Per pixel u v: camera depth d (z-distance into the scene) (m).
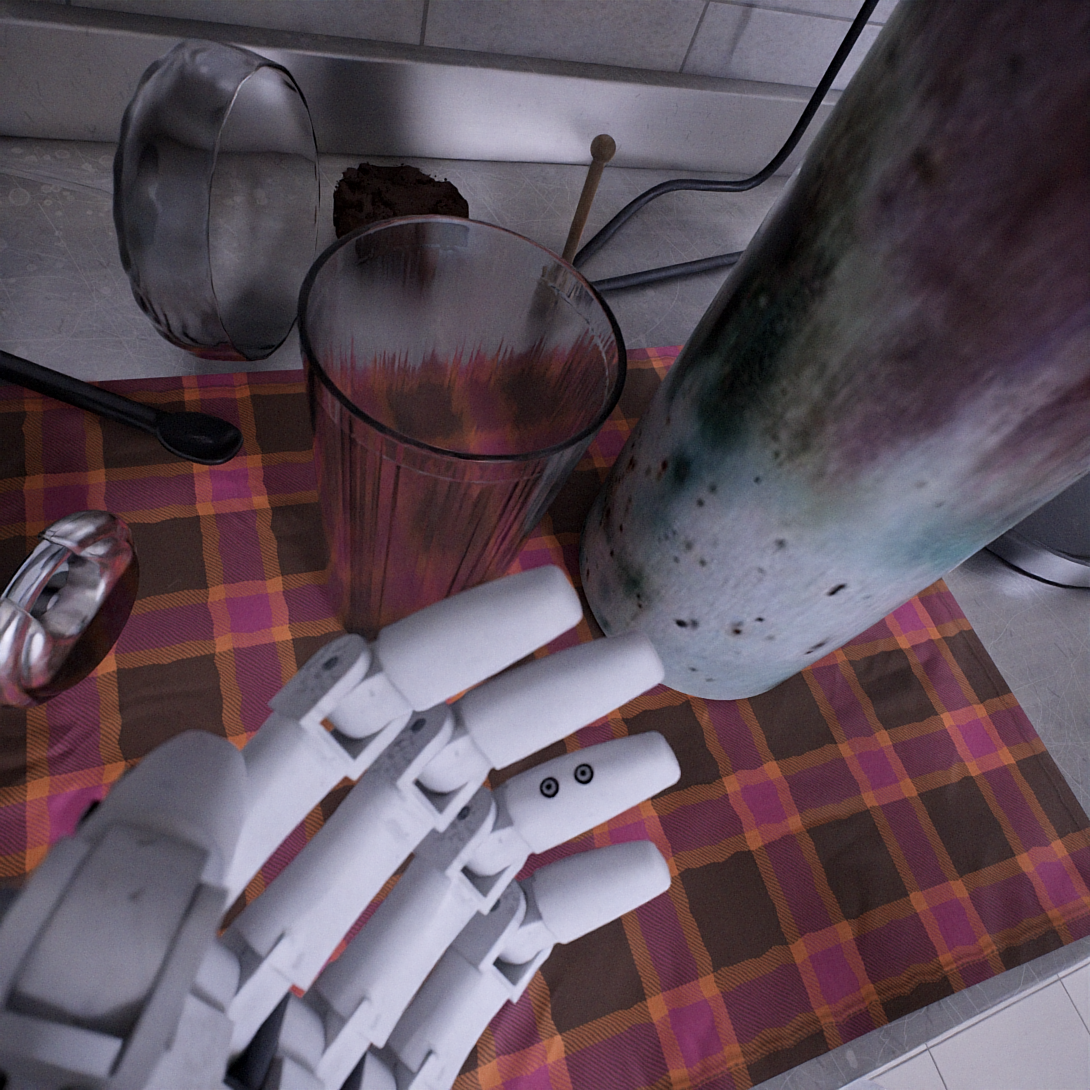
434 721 0.127
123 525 0.261
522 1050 0.255
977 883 0.330
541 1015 0.262
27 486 0.309
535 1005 0.263
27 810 0.253
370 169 0.431
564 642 0.337
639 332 0.456
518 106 0.477
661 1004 0.273
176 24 0.392
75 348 0.348
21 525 0.300
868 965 0.300
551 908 0.138
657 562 0.286
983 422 0.182
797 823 0.322
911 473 0.201
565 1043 0.259
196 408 0.348
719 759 0.328
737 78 0.531
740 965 0.287
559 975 0.269
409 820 0.121
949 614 0.406
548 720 0.123
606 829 0.300
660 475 0.271
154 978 0.057
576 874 0.139
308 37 0.418
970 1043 1.185
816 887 0.310
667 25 0.483
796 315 0.200
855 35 0.449
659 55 0.498
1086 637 0.425
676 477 0.262
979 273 0.160
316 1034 0.114
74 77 0.389
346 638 0.120
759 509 0.236
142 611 0.295
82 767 0.263
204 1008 0.097
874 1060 0.283
